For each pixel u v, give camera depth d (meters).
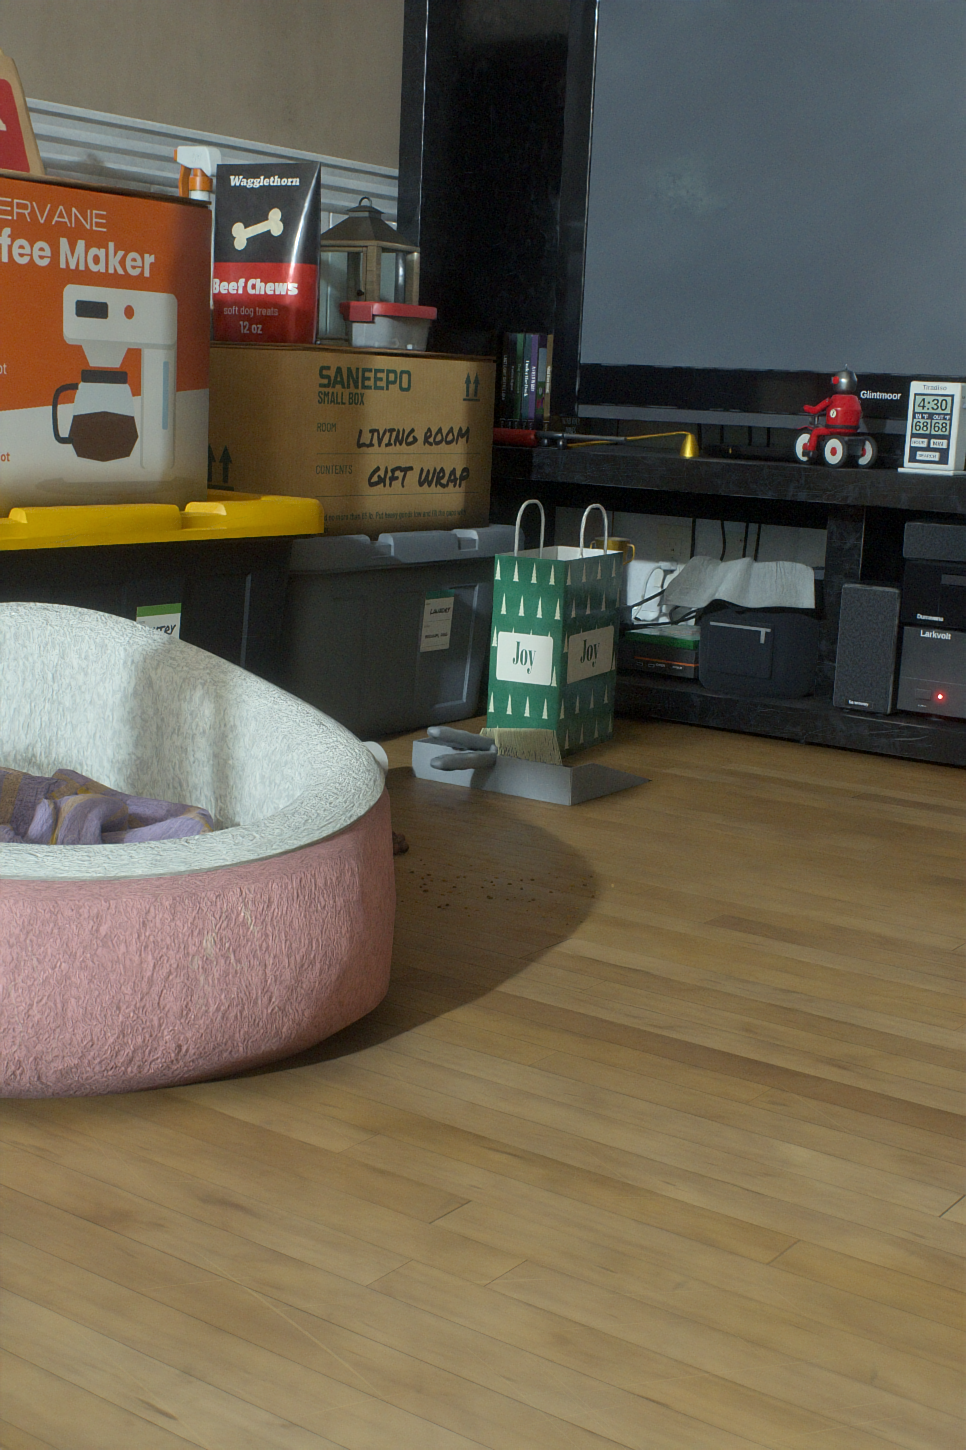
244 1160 1.232
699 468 2.833
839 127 2.879
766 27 2.929
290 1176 1.210
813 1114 1.356
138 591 2.132
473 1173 1.228
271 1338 1.005
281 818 1.361
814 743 2.833
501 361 3.324
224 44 2.854
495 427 3.339
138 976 1.280
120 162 2.697
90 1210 1.148
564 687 2.607
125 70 2.703
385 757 2.375
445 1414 0.938
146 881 1.278
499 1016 1.537
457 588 2.808
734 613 2.872
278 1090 1.356
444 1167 1.235
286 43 2.962
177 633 2.197
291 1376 0.967
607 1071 1.423
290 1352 0.991
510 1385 0.968
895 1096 1.399
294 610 2.534
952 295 2.809
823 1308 1.066
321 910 1.354
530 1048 1.466
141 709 1.711
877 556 2.851
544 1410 0.946
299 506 2.294
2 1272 1.064
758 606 2.809
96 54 2.656
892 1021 1.569
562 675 2.595
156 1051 1.300
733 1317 1.051
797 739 2.796
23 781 1.553
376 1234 1.133
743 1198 1.208
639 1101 1.366
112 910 1.270
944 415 2.626
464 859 2.044
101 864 1.274
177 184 2.794
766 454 2.885
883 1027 1.553
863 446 2.745
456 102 3.115
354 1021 1.433
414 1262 1.099
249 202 2.552
